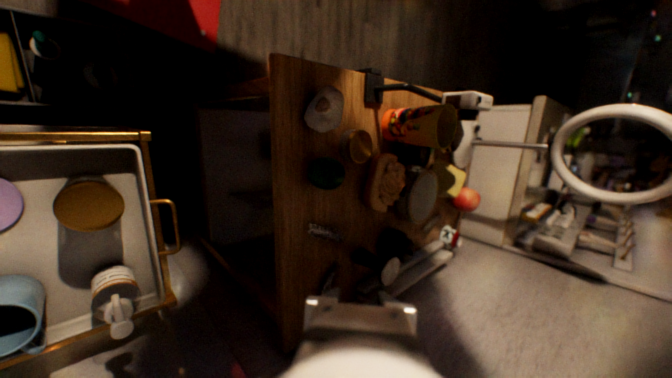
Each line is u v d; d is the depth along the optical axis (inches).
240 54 40.21
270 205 29.57
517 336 22.73
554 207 54.96
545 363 20.17
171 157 36.96
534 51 138.89
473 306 26.39
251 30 40.54
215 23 36.65
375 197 20.84
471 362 20.03
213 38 36.88
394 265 20.58
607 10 133.09
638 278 31.03
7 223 14.39
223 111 30.89
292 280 18.41
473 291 28.85
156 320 22.65
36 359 18.64
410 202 23.96
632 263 34.63
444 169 28.63
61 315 16.89
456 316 24.89
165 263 20.47
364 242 23.24
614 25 144.56
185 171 38.54
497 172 38.27
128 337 20.79
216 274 30.30
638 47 202.65
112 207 14.87
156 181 36.36
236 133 32.47
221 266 32.01
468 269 33.36
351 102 18.57
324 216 19.19
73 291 17.04
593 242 36.13
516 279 31.49
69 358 18.81
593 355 21.06
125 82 28.77
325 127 15.24
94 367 18.20
